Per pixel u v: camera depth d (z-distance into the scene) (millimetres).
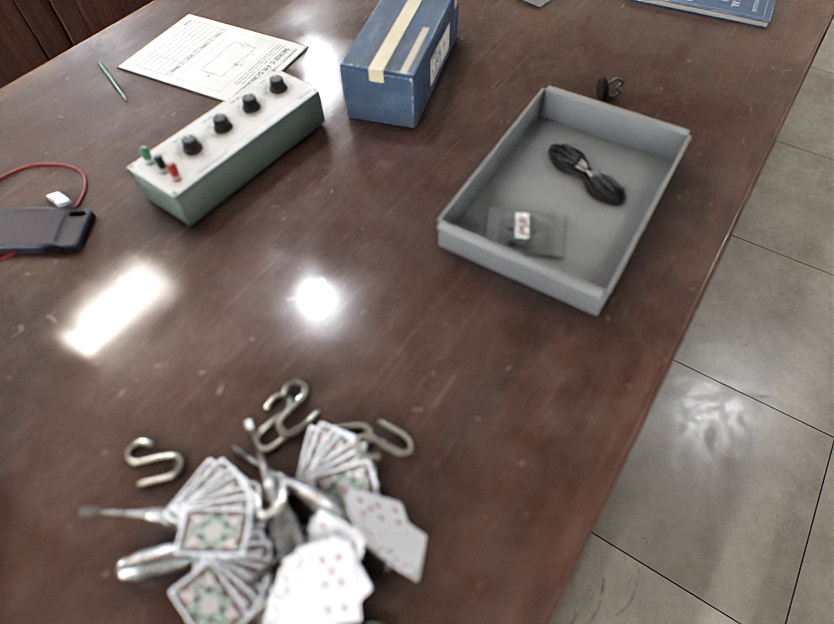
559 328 711
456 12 1038
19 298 759
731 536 1401
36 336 724
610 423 637
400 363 688
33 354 708
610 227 800
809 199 2045
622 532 1413
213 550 539
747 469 1495
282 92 893
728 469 1496
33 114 989
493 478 605
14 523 591
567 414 645
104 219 839
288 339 712
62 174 898
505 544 567
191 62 1063
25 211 830
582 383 667
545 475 606
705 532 1408
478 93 991
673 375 1657
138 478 615
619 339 700
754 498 1452
